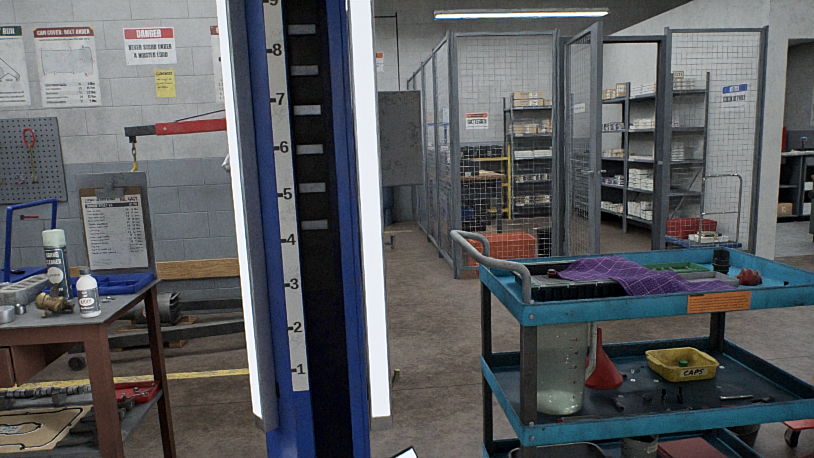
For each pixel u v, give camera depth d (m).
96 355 1.727
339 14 1.173
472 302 4.512
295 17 1.430
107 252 2.152
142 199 2.135
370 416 1.331
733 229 5.823
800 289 1.437
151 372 3.335
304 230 1.520
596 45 4.149
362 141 1.223
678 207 6.276
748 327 3.692
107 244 2.147
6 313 1.690
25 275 3.686
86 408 2.080
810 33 5.201
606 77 8.571
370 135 1.223
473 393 2.907
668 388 1.718
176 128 3.658
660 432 1.464
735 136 5.711
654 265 1.858
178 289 4.421
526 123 9.102
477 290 4.859
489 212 8.380
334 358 1.591
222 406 2.865
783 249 5.979
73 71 4.088
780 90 5.262
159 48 4.120
